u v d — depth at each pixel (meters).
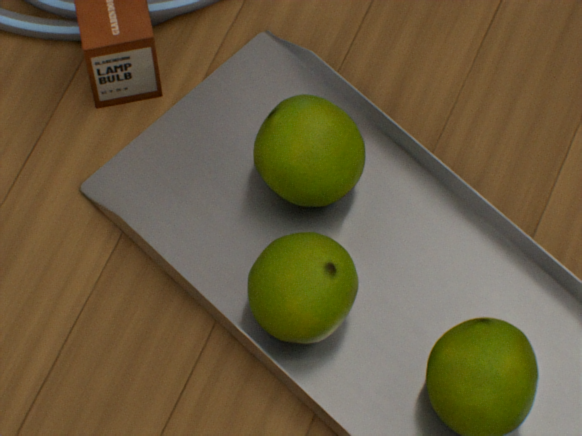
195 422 1.036
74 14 1.140
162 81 1.140
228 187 1.103
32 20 1.146
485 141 1.117
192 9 1.143
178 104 1.131
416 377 1.045
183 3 1.138
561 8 1.161
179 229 1.091
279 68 1.142
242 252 1.083
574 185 1.102
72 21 1.146
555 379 1.044
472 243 1.084
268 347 1.055
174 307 1.069
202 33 1.156
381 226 1.090
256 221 1.093
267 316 1.016
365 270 1.077
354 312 1.064
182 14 1.162
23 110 1.132
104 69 1.089
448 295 1.069
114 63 1.085
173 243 1.087
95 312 1.068
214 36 1.154
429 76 1.139
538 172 1.107
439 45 1.149
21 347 1.059
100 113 1.130
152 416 1.038
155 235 1.089
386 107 1.129
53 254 1.086
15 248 1.088
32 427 1.036
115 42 1.066
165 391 1.045
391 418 1.034
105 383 1.048
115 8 1.076
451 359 0.983
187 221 1.093
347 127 1.058
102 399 1.043
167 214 1.096
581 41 1.149
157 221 1.094
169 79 1.140
